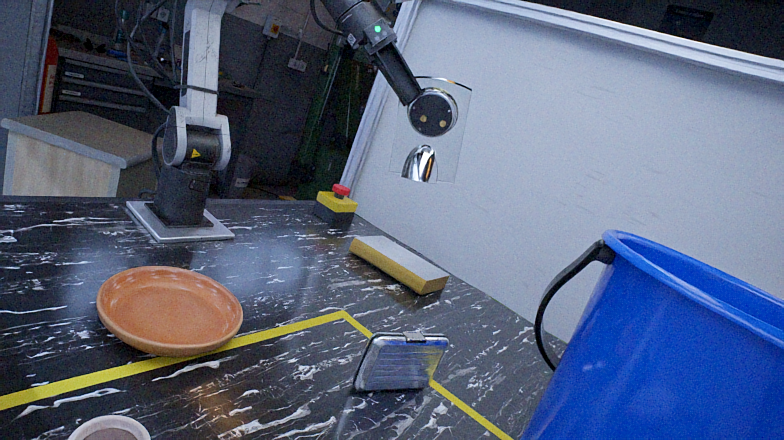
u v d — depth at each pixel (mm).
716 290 493
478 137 933
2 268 450
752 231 644
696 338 316
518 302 881
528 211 871
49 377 350
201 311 509
